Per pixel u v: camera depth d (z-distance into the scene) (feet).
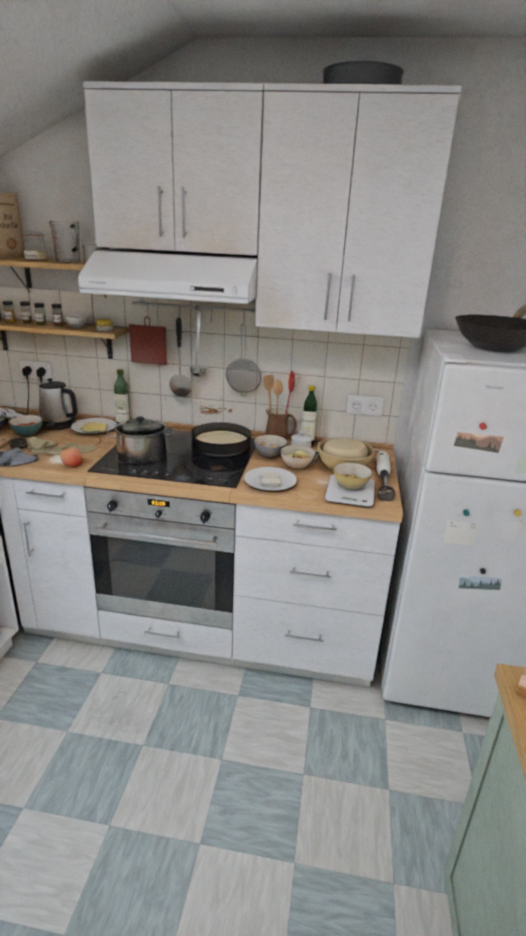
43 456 7.223
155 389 8.237
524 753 3.458
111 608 7.620
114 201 6.244
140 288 6.082
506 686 3.947
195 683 7.635
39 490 6.986
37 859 5.482
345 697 7.519
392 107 5.439
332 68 5.585
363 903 5.246
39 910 5.083
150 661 7.977
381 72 5.461
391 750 6.788
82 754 6.564
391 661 7.028
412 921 5.126
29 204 7.436
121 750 6.634
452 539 6.151
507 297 6.930
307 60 6.253
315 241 6.067
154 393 8.267
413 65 6.110
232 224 6.137
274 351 7.695
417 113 5.425
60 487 6.912
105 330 7.565
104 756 6.552
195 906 5.165
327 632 7.164
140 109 5.815
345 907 5.209
